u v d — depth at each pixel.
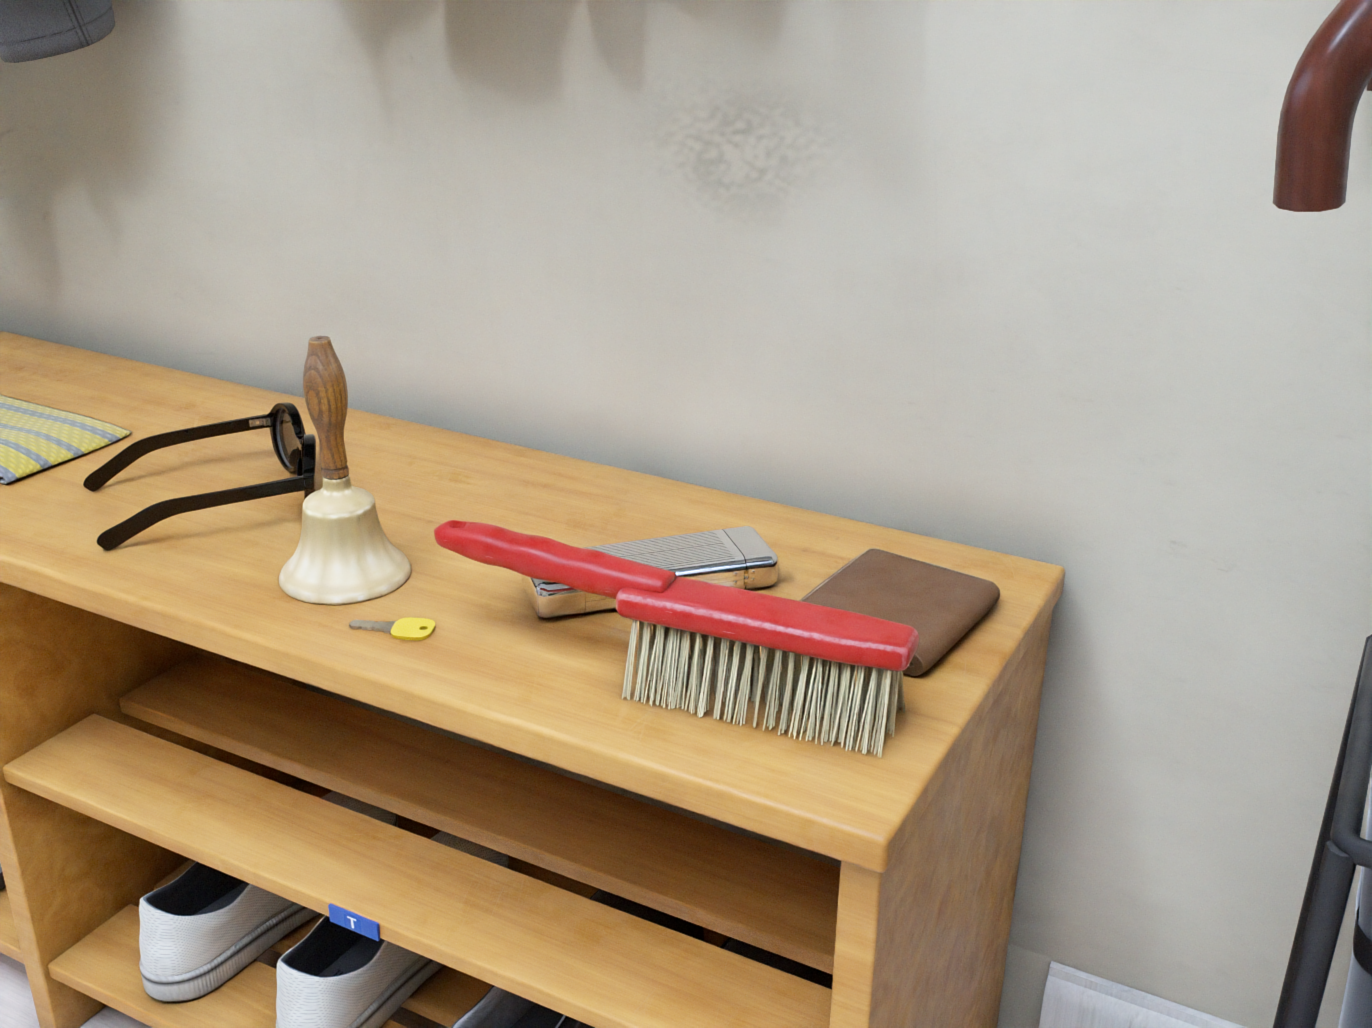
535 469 1.073
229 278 1.227
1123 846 1.015
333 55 1.088
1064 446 0.926
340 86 1.096
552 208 1.045
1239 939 0.999
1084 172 0.857
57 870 1.122
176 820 0.998
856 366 0.976
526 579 0.871
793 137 0.936
